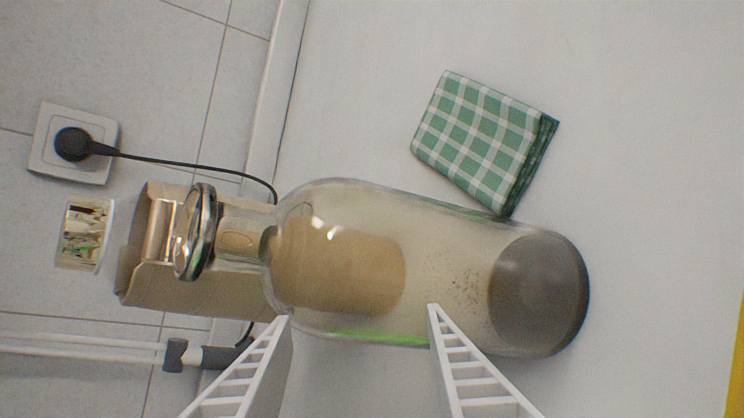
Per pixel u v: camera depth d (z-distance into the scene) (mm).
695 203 258
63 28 639
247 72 749
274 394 167
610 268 289
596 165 309
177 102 705
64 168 633
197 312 385
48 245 641
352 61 613
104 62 662
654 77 289
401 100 506
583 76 330
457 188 411
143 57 683
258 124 742
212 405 142
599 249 297
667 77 283
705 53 268
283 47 755
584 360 292
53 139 626
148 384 703
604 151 307
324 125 644
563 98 340
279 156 754
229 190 744
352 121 584
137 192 687
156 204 346
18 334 583
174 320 716
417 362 411
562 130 336
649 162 282
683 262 257
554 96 347
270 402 161
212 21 723
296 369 581
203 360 662
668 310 259
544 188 339
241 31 742
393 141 504
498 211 356
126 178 680
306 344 573
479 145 389
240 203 397
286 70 759
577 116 328
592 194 308
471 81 406
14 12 615
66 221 340
